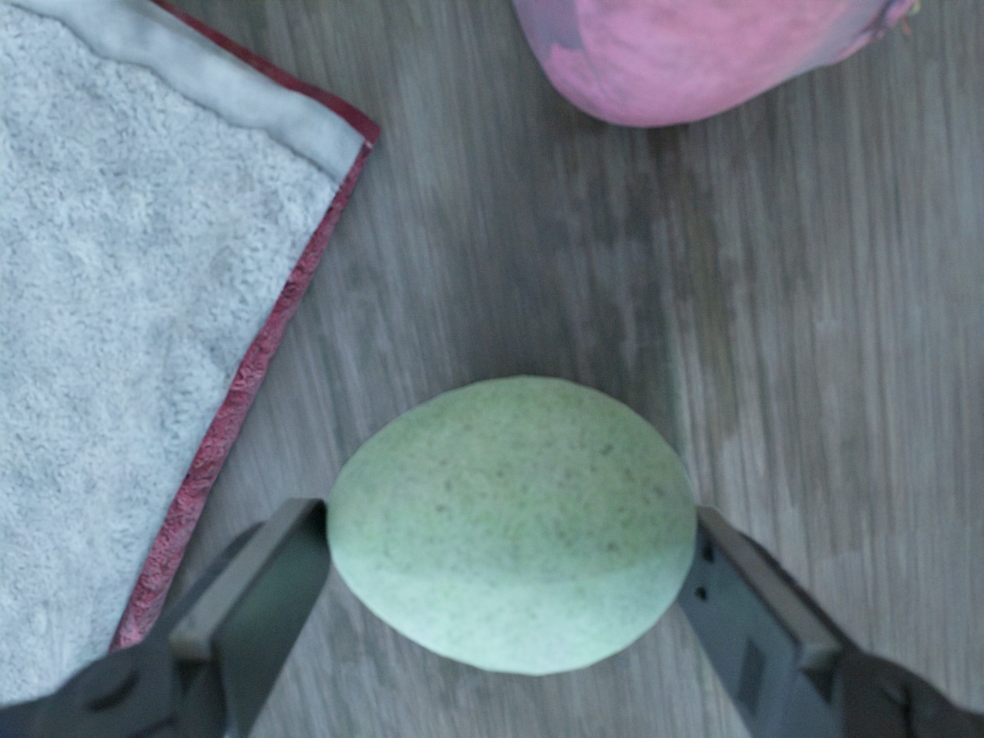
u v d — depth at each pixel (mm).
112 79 99
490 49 106
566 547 62
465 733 135
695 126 105
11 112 102
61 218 104
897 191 104
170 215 101
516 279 114
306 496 128
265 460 127
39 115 101
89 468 113
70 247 105
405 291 117
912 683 50
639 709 129
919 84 100
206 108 97
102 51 98
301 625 82
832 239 106
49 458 114
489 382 88
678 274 110
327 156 91
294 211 92
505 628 64
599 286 112
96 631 111
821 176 104
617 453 70
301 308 120
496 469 67
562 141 108
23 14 98
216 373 98
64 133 101
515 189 111
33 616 122
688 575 87
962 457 111
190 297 97
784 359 111
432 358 119
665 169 107
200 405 99
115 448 108
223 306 93
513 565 62
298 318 120
